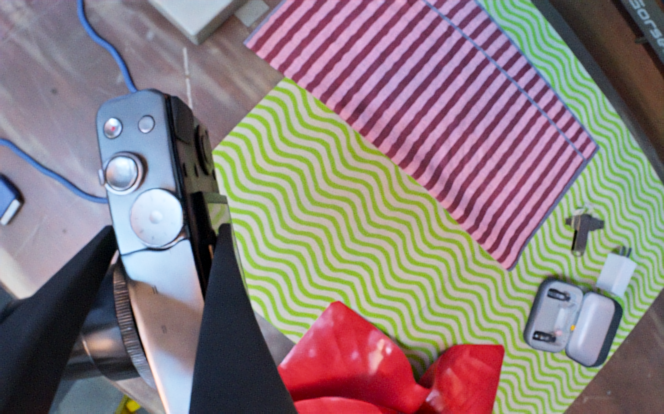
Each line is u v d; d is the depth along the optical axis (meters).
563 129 0.536
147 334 0.133
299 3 0.433
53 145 0.392
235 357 0.094
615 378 0.634
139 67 0.404
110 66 0.395
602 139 0.555
